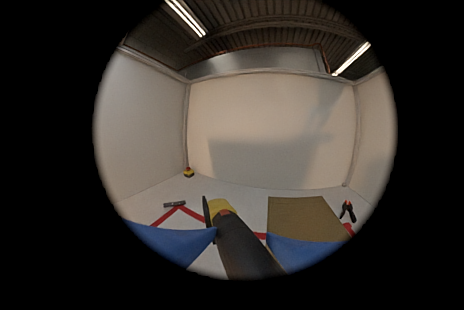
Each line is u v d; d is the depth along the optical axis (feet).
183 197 1.222
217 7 2.327
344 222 0.457
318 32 3.041
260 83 1.784
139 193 0.815
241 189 1.771
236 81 1.909
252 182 1.883
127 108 0.777
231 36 4.896
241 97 1.891
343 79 1.206
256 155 1.849
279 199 1.402
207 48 5.976
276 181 1.754
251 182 1.889
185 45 4.763
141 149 1.081
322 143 1.502
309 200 1.212
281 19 3.030
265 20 3.281
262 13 2.769
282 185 1.722
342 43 2.774
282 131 1.713
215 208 0.306
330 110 1.432
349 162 1.285
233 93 1.932
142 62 0.808
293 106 1.643
